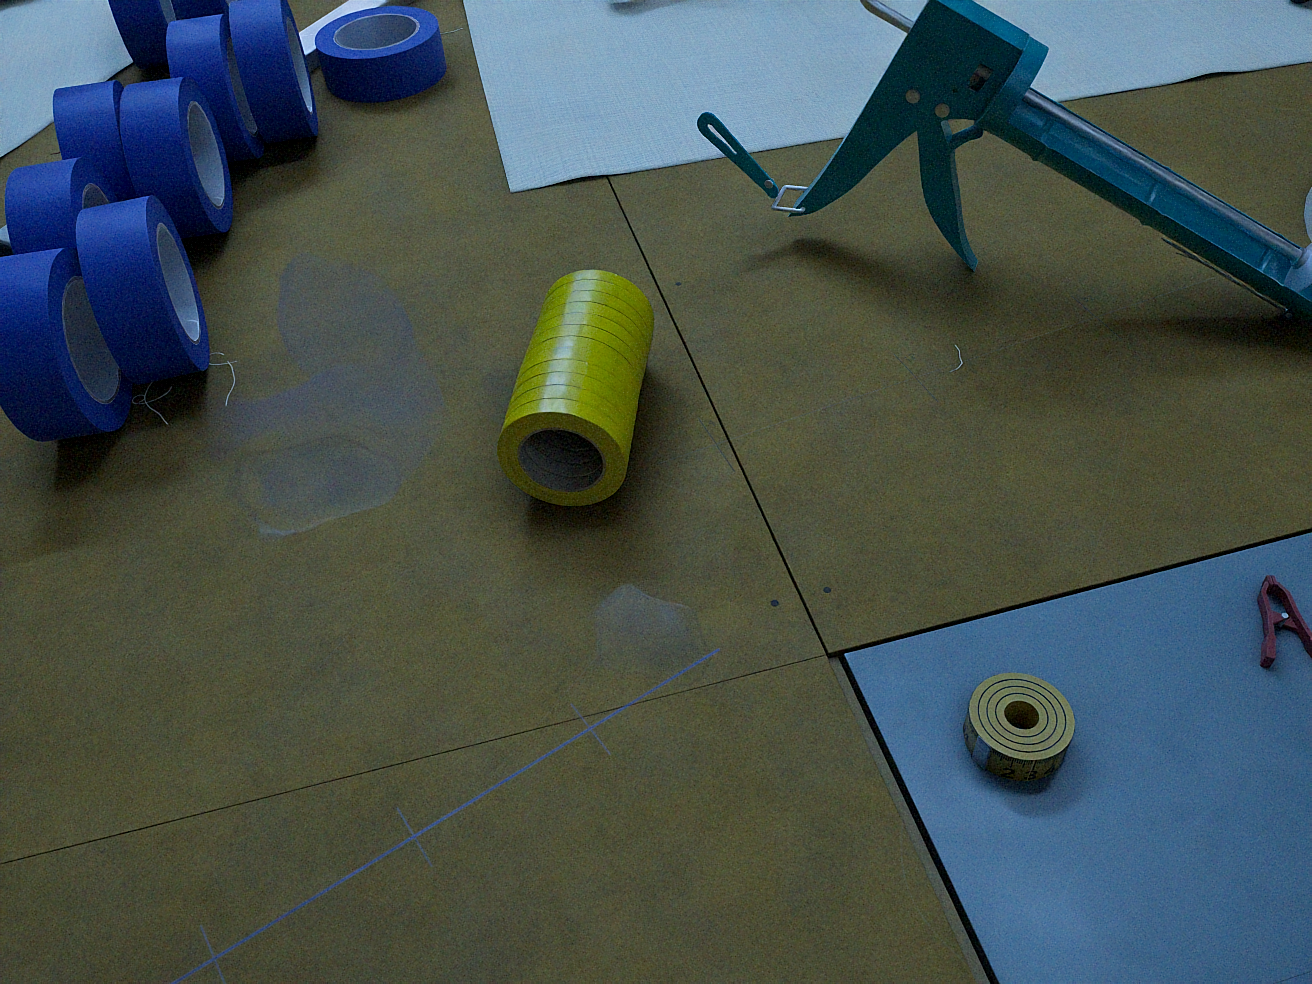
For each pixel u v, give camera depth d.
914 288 0.784
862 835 0.501
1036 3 1.101
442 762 0.539
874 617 0.585
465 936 0.479
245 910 0.492
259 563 0.637
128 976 0.474
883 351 0.737
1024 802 0.507
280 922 0.488
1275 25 1.039
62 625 0.614
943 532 0.624
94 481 0.694
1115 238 0.813
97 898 0.500
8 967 0.480
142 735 0.560
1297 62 0.986
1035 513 0.630
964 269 0.796
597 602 0.603
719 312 0.777
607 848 0.503
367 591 0.618
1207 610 0.576
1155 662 0.555
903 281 0.790
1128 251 0.801
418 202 0.904
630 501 0.655
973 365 0.722
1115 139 0.725
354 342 0.778
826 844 0.499
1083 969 0.454
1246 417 0.674
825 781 0.521
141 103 0.801
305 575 0.629
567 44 1.095
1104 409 0.686
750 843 0.501
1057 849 0.490
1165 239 0.731
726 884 0.488
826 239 0.833
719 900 0.483
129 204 0.697
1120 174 0.730
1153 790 0.507
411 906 0.490
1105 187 0.694
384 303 0.808
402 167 0.946
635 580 0.613
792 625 0.585
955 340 0.741
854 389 0.712
